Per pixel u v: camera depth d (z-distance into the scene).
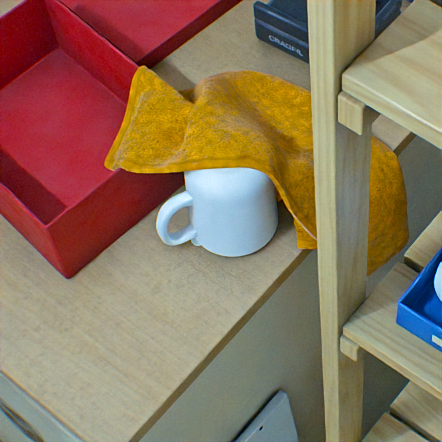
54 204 1.086
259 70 1.185
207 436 1.174
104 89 1.166
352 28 0.677
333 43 0.667
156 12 1.198
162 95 1.036
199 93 1.076
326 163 0.781
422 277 0.986
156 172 0.982
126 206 1.044
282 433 1.332
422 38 0.713
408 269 1.030
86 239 1.024
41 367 0.993
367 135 0.797
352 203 0.848
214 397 1.127
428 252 1.040
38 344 1.006
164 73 1.183
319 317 1.275
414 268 1.046
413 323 0.974
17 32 1.132
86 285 1.041
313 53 0.688
